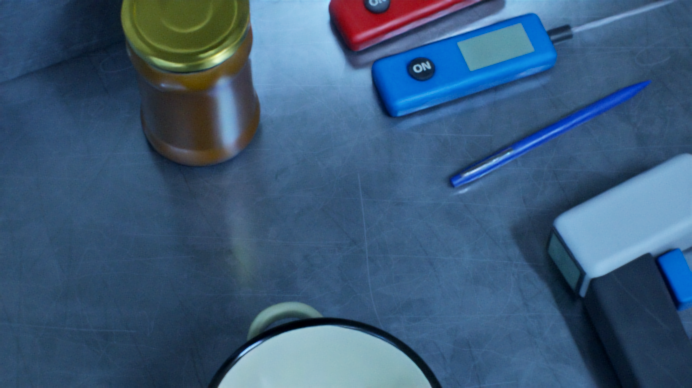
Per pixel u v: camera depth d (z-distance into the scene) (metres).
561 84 1.055
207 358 0.970
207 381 0.963
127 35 0.928
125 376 0.965
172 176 1.025
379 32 1.056
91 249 1.002
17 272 0.995
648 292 0.950
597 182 1.023
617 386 0.962
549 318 0.981
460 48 1.047
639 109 1.046
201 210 1.014
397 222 1.010
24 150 1.033
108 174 1.026
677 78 1.057
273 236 1.006
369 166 1.028
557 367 0.967
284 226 1.009
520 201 1.017
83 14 1.028
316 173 1.026
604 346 0.965
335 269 0.996
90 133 1.039
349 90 1.053
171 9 0.936
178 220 1.011
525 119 1.043
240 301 0.987
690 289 0.960
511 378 0.964
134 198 1.018
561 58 1.064
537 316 0.982
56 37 1.037
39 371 0.966
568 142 1.036
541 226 1.009
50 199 1.018
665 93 1.052
